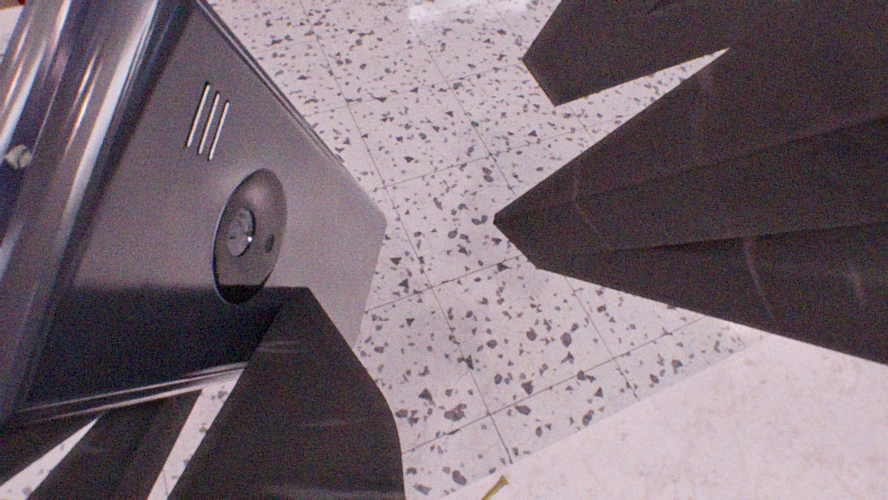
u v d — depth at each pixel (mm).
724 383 404
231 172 63
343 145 500
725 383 405
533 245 56
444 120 528
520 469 360
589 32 70
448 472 355
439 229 458
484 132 524
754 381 407
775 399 401
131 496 75
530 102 552
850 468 377
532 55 74
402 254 442
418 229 457
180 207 54
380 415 51
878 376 417
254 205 70
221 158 60
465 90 553
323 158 92
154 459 80
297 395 55
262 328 83
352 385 57
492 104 545
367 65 562
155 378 57
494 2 640
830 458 379
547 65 75
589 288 439
